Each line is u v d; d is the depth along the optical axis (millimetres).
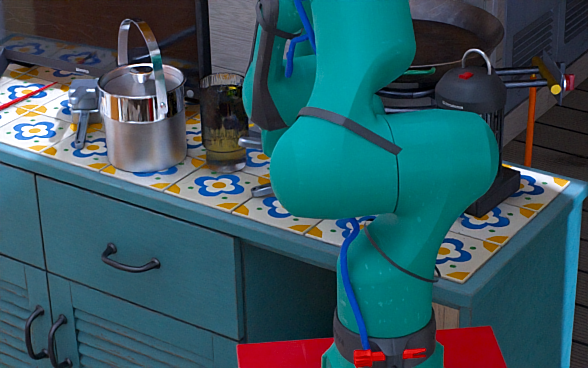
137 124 2367
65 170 2440
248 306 2354
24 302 2665
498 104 2200
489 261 2128
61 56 2690
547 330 2379
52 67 2715
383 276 1592
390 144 1535
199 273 2350
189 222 2323
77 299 2561
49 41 2690
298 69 2029
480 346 1857
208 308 2371
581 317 3490
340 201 1536
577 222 2376
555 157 4284
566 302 2426
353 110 1538
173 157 2419
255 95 2015
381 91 2923
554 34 4490
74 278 2542
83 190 2434
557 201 2293
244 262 2311
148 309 2462
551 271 2326
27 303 2661
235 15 3519
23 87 2755
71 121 2608
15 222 2576
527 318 2285
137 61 2599
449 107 2202
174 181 2380
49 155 2482
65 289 2569
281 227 2233
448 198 1561
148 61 2585
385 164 1532
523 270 2219
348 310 1634
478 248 2156
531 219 2241
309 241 2196
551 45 4490
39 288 2612
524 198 2296
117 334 2550
